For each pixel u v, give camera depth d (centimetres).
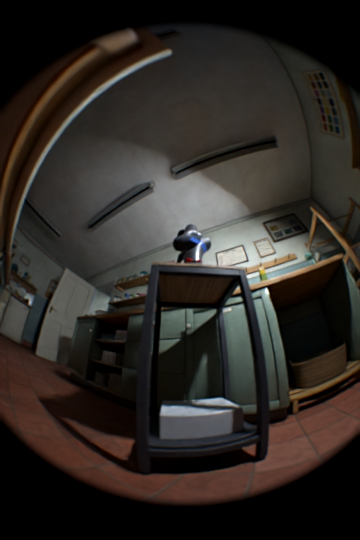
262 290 84.5
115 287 249.4
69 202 189.6
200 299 83.3
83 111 82.5
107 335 129.7
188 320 95.7
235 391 55.8
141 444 16.5
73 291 258.2
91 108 83.2
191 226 109.3
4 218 25.4
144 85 74.0
